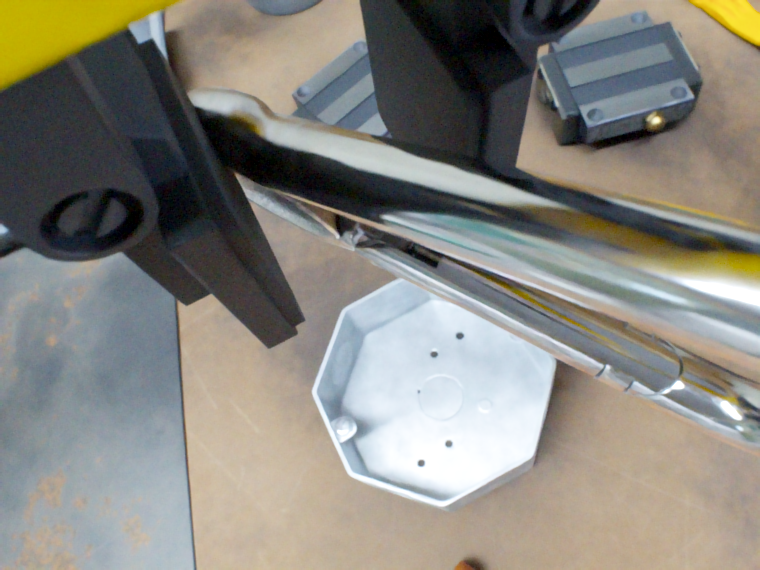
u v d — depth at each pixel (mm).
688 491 265
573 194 55
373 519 290
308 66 418
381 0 75
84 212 55
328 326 336
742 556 249
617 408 286
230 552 298
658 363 94
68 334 372
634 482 271
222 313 354
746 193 313
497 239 58
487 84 63
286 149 79
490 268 62
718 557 252
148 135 57
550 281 56
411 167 66
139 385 347
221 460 318
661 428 278
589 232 52
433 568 275
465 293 100
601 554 263
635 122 318
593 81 326
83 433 342
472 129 69
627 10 378
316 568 286
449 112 72
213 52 445
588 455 280
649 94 315
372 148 71
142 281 376
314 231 110
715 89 342
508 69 63
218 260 65
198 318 356
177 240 60
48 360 368
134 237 59
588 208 53
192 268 64
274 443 316
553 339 97
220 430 325
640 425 280
